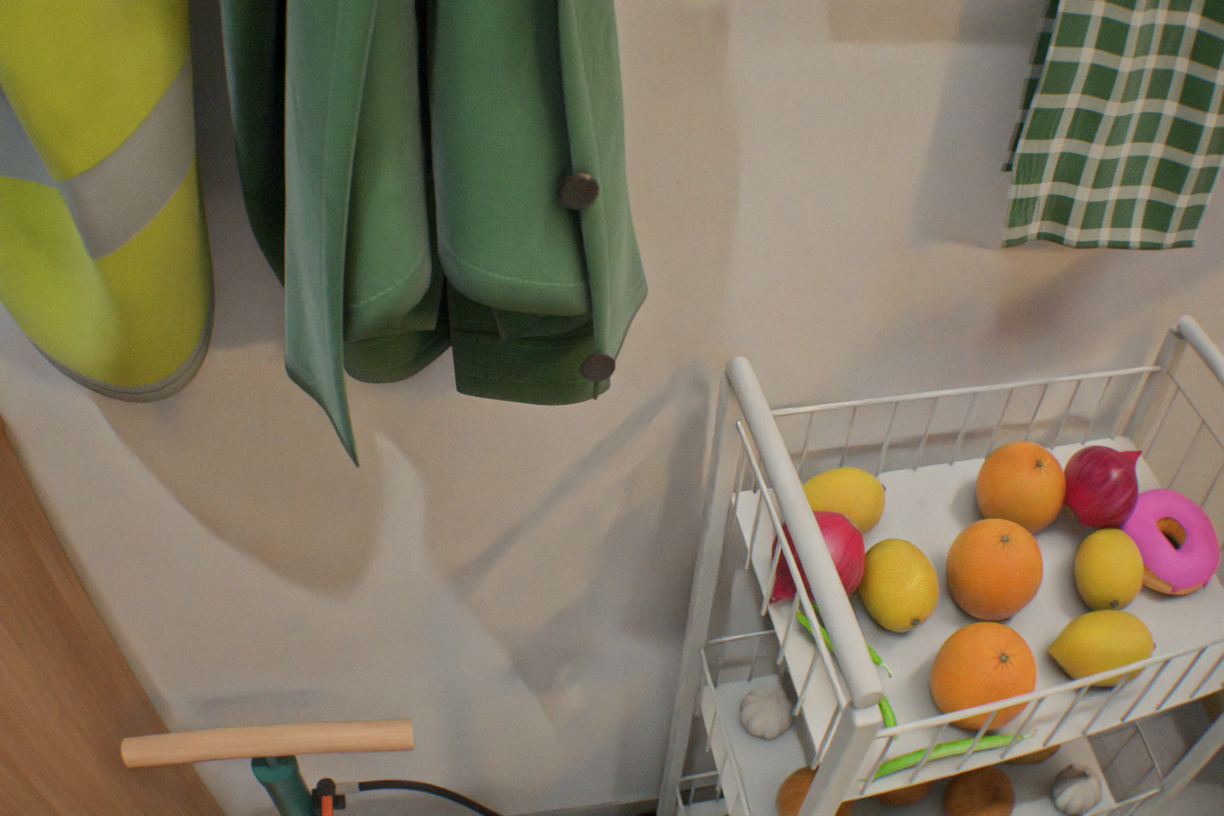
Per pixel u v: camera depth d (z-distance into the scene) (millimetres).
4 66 342
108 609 843
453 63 401
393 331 588
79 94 367
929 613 695
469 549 863
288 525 806
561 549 884
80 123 376
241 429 729
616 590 939
